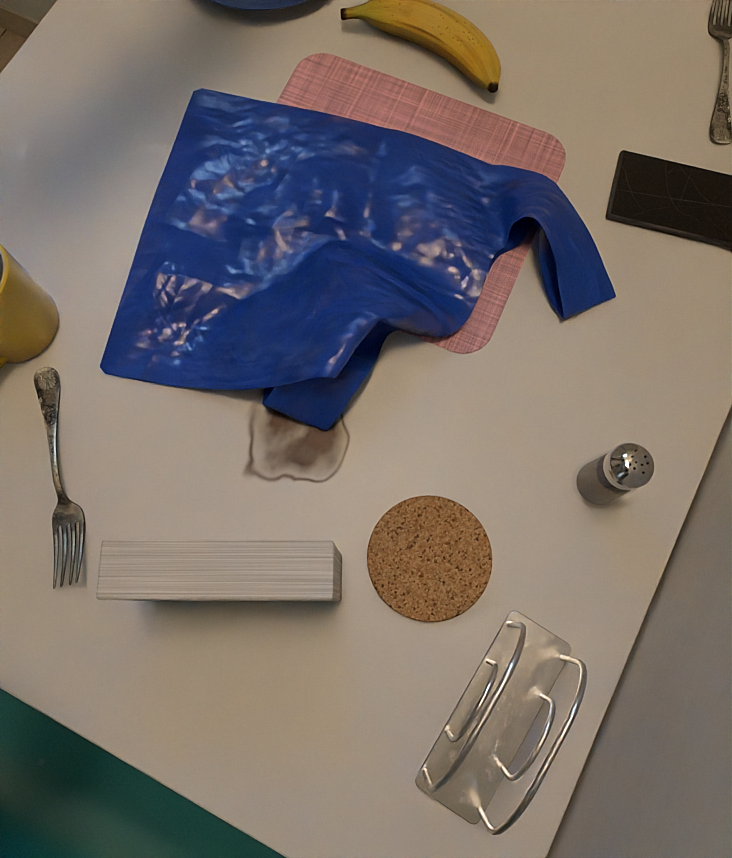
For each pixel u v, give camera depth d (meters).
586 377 0.594
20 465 0.576
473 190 0.634
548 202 0.593
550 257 0.601
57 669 0.535
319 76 0.669
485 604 0.547
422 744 0.522
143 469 0.575
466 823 0.508
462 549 0.552
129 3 0.693
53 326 0.594
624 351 0.600
